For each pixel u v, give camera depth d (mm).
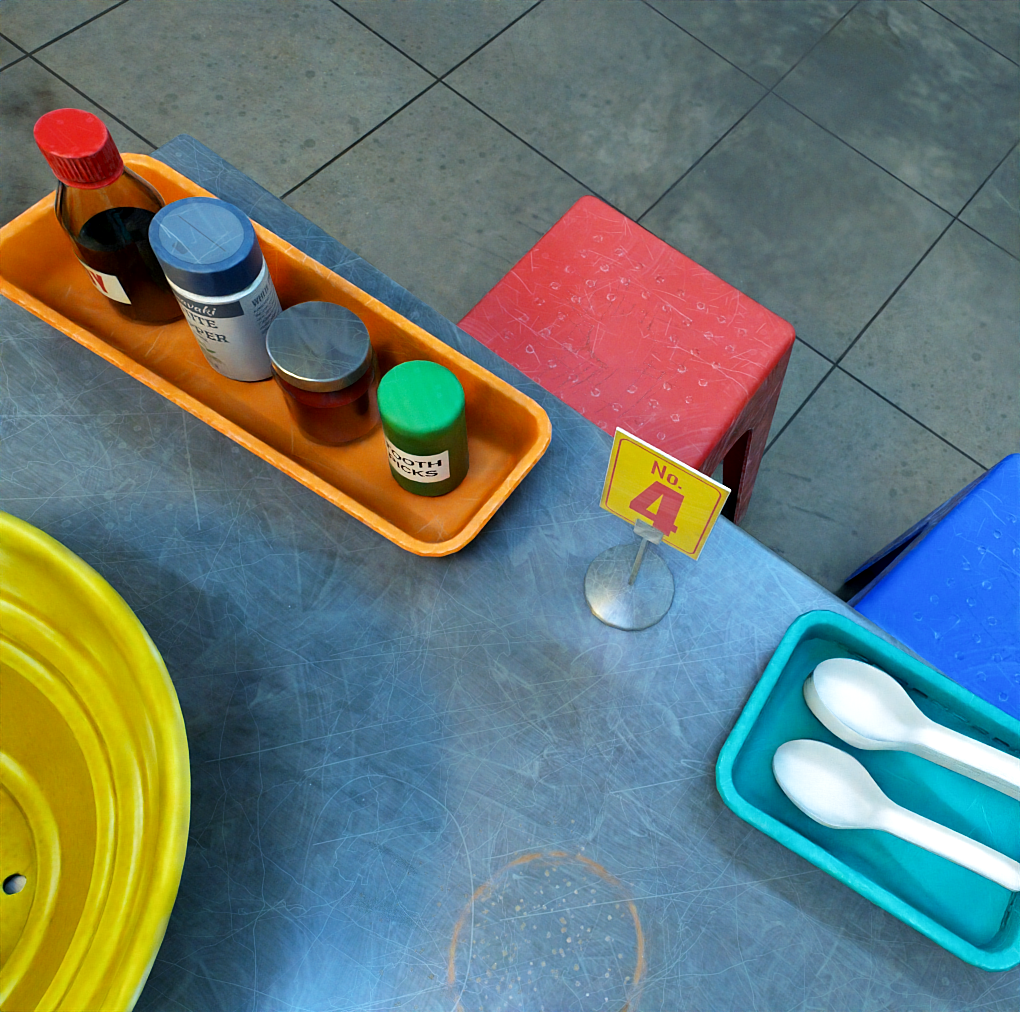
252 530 583
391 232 1542
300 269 617
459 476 600
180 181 620
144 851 429
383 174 1582
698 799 567
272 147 1563
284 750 539
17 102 1510
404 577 588
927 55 1915
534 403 604
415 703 560
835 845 568
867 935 556
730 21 1857
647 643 598
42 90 1526
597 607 596
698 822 562
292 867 518
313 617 570
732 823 566
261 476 597
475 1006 508
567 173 1651
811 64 1852
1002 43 1964
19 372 596
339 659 563
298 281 624
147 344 614
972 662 924
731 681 598
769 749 583
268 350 544
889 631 918
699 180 1697
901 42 1916
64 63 1552
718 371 1001
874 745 564
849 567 1456
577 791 557
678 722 583
